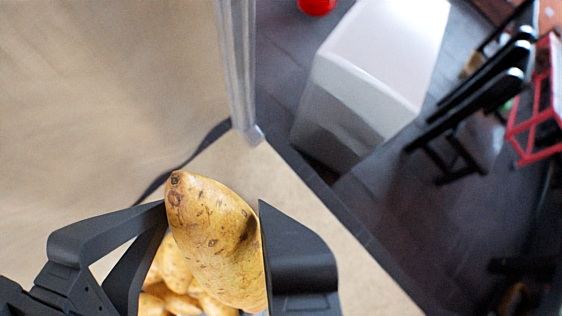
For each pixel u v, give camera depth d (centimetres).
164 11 20.9
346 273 45.0
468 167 114.4
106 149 28.9
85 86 18.5
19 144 16.2
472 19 210.9
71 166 25.0
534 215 135.9
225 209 12.4
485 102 84.4
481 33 205.4
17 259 24.9
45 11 10.2
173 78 29.8
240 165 49.1
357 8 81.7
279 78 157.5
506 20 132.0
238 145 50.1
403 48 78.1
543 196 137.1
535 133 175.7
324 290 6.8
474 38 199.6
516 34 84.7
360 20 79.7
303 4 169.2
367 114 85.4
